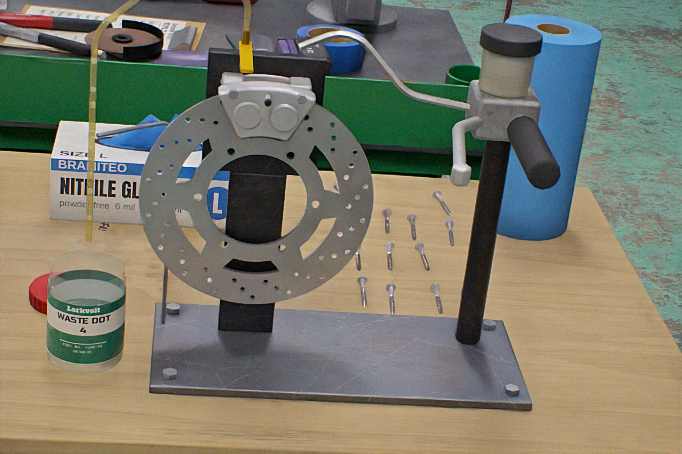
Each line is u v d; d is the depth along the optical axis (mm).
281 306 1703
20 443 1414
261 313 1611
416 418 1514
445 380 1569
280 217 1563
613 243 1952
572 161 1908
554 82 1840
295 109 1463
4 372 1515
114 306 1508
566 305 1776
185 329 1612
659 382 1631
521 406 1545
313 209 1548
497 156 1547
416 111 2168
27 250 1766
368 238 1891
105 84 2115
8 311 1630
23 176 1958
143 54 2235
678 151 4823
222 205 1857
